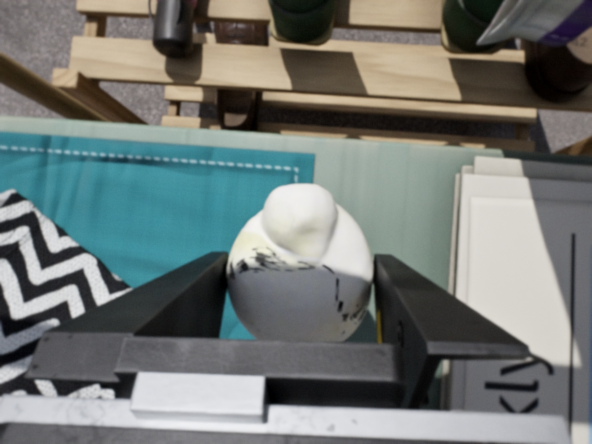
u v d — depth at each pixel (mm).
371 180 250
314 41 543
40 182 261
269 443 81
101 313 109
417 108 873
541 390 214
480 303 218
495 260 219
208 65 562
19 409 87
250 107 822
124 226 257
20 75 380
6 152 264
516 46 1009
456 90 541
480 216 221
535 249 218
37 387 237
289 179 253
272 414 84
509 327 217
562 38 213
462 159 248
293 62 555
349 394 88
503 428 81
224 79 559
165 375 85
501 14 230
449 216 247
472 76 541
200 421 84
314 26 509
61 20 1080
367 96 553
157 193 257
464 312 111
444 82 542
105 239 257
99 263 254
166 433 83
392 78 546
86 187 260
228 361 86
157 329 109
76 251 254
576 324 215
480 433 81
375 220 249
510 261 218
